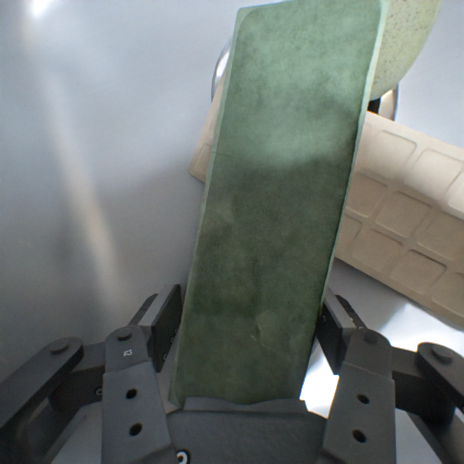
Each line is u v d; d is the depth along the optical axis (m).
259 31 0.110
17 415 0.059
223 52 0.148
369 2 0.094
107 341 0.082
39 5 0.148
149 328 0.092
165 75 0.151
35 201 0.128
